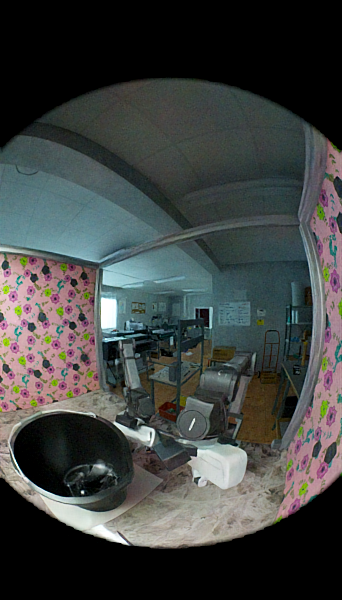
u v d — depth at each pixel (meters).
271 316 2.802
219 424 0.207
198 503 0.147
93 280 0.929
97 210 1.340
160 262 3.428
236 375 0.235
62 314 0.740
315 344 0.295
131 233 2.019
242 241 2.126
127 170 0.753
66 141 0.247
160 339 4.636
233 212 1.410
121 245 2.411
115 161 0.633
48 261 0.635
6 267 0.401
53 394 0.621
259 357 2.916
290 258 2.376
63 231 1.598
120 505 0.121
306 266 2.265
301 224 0.300
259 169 0.656
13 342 0.455
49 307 0.665
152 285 6.327
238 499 0.125
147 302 8.308
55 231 1.531
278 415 1.105
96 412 0.644
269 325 2.824
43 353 0.615
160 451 0.177
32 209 0.880
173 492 0.205
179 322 1.288
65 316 0.757
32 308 0.570
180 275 4.650
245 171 0.738
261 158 0.523
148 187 0.990
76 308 0.825
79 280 0.836
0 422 0.190
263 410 1.583
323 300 0.281
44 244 1.788
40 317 0.614
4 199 0.428
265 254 2.476
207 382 0.253
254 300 3.024
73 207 1.163
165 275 4.662
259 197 1.030
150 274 4.521
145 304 8.137
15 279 0.464
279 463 0.216
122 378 2.675
